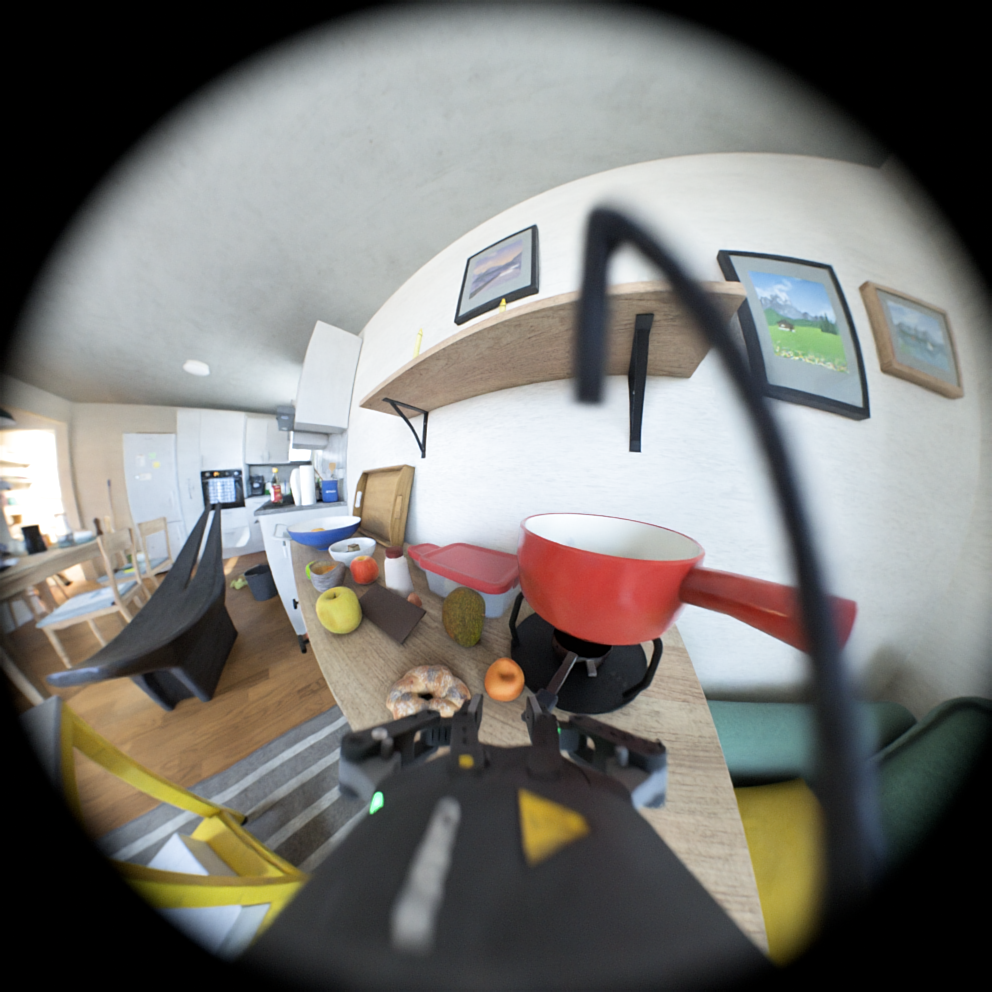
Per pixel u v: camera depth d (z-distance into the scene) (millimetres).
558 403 360
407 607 278
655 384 259
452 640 251
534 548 154
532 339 226
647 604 101
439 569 329
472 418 470
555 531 296
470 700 102
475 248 356
